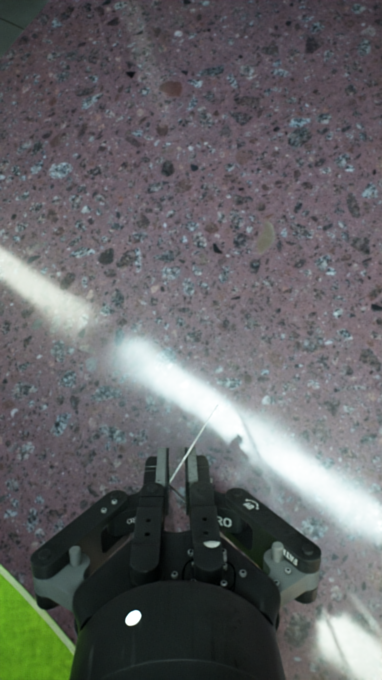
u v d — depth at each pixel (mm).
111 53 517
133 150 479
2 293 461
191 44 502
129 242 452
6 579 386
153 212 456
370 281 402
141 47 513
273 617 195
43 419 419
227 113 471
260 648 162
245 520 246
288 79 470
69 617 372
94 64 517
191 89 487
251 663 154
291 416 384
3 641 374
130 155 478
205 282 428
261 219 435
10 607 380
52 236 468
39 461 410
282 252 423
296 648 341
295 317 405
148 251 446
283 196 437
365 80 455
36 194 485
